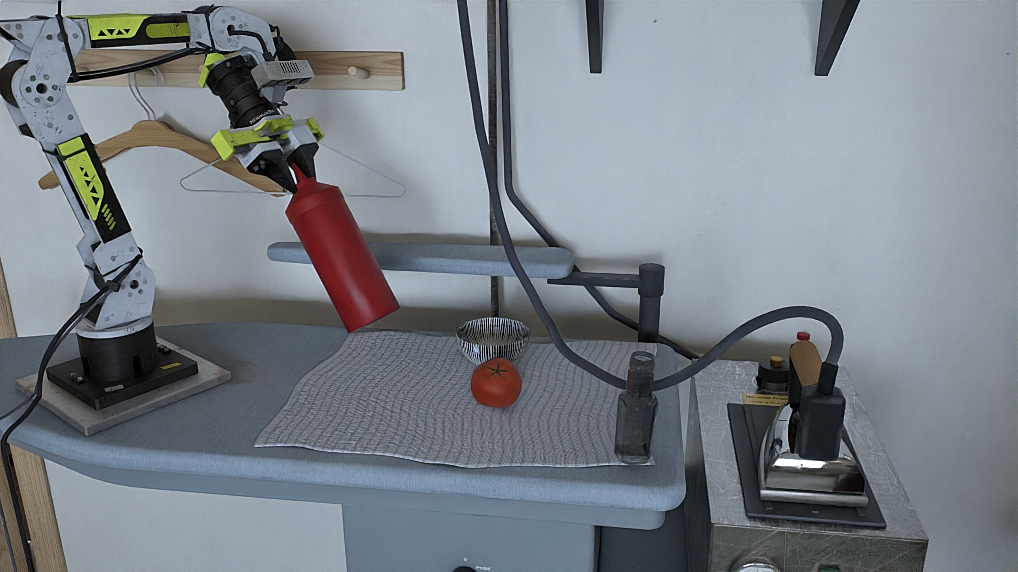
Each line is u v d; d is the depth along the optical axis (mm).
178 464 1020
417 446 1029
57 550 1876
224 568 1842
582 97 1403
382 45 1421
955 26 1290
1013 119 1322
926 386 1484
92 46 1025
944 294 1427
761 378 1289
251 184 1473
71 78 1082
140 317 1147
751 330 956
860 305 1453
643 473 974
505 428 1069
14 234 1641
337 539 1773
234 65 1159
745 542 980
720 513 993
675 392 1164
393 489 992
